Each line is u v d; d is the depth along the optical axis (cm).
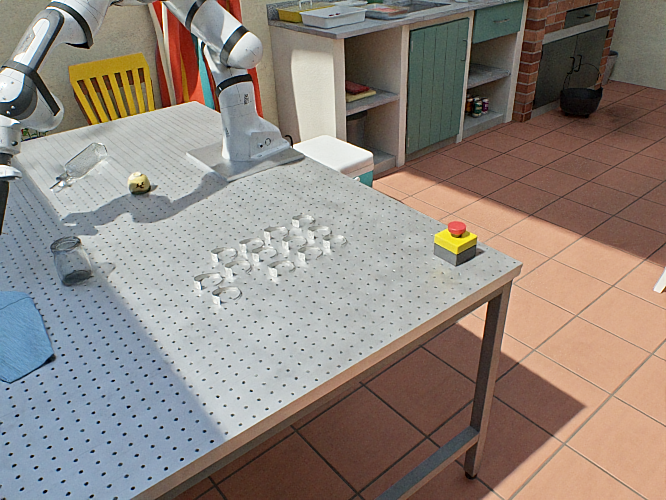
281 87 329.0
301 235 134.9
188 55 281.8
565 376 194.3
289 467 167.0
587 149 364.6
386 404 186.7
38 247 134.6
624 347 205.6
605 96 457.2
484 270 119.8
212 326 106.8
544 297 232.7
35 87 117.2
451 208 302.3
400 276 118.7
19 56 116.1
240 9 286.0
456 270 119.9
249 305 112.0
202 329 106.2
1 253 132.9
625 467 162.8
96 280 121.7
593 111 407.9
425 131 351.6
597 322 218.0
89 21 125.4
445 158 360.6
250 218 143.2
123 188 161.5
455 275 118.3
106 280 121.5
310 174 165.1
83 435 85.7
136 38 270.8
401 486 136.2
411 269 120.8
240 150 170.8
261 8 307.9
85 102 254.9
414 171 345.1
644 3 453.8
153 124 208.8
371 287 115.7
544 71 401.6
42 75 250.6
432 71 333.3
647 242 266.1
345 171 271.0
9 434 86.4
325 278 119.1
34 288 119.9
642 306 225.4
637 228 277.4
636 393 186.6
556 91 424.0
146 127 206.2
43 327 105.3
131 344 103.3
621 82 488.9
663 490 156.2
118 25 263.1
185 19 146.4
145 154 183.4
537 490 157.6
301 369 96.1
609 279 241.9
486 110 406.2
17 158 184.5
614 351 204.0
